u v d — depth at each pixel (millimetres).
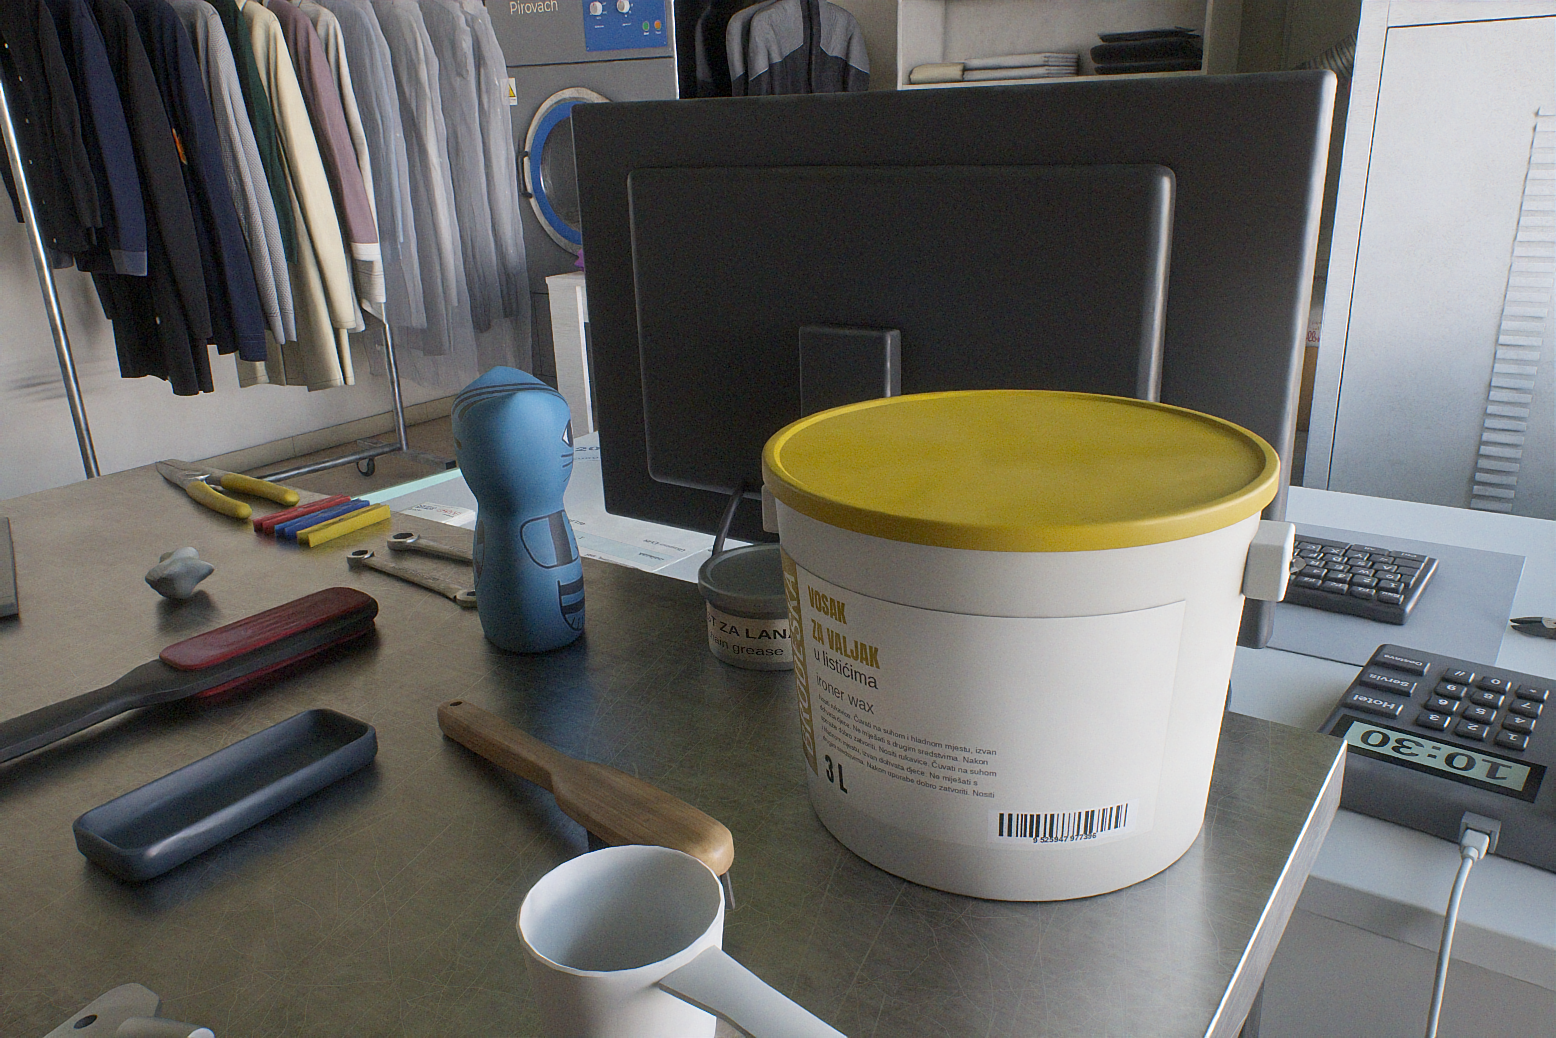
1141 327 682
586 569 794
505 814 517
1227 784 522
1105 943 426
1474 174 1966
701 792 528
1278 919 465
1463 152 1966
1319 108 622
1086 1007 397
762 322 832
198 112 2963
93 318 3703
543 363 4987
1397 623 925
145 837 505
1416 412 2114
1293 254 647
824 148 791
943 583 404
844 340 774
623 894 407
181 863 489
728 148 834
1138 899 449
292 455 4326
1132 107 673
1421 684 766
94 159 2886
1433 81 1962
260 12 3107
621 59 4384
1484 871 638
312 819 519
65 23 2825
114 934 450
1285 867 466
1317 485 2243
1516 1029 655
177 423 3970
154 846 477
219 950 439
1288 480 697
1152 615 406
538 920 385
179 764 568
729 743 569
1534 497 2050
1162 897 450
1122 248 675
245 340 3115
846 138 780
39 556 854
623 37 4273
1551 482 2030
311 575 800
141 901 469
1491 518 1155
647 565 1104
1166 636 413
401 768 557
